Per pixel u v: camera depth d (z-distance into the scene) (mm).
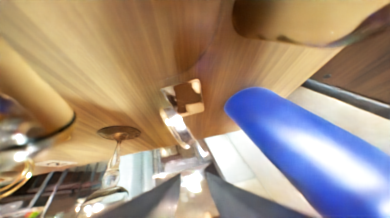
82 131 148
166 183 67
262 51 102
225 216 56
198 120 199
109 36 67
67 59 73
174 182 69
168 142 269
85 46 69
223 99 157
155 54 83
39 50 66
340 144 73
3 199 1437
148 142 239
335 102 973
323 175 72
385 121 769
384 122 774
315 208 79
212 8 67
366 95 165
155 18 65
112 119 140
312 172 76
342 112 952
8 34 57
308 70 143
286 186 1074
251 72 123
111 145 208
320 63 136
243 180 1537
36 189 1384
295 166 84
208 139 2095
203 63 99
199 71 105
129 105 124
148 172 1634
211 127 246
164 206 50
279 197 1222
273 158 100
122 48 74
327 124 86
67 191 2138
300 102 1235
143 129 182
